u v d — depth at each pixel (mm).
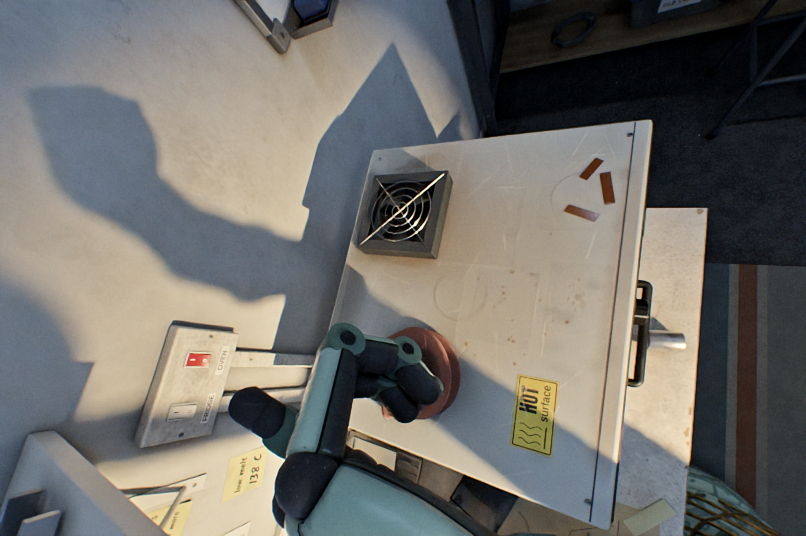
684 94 1225
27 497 230
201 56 372
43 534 212
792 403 916
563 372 308
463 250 384
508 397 324
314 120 546
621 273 306
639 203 313
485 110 1362
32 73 259
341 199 640
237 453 492
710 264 1070
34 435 282
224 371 430
